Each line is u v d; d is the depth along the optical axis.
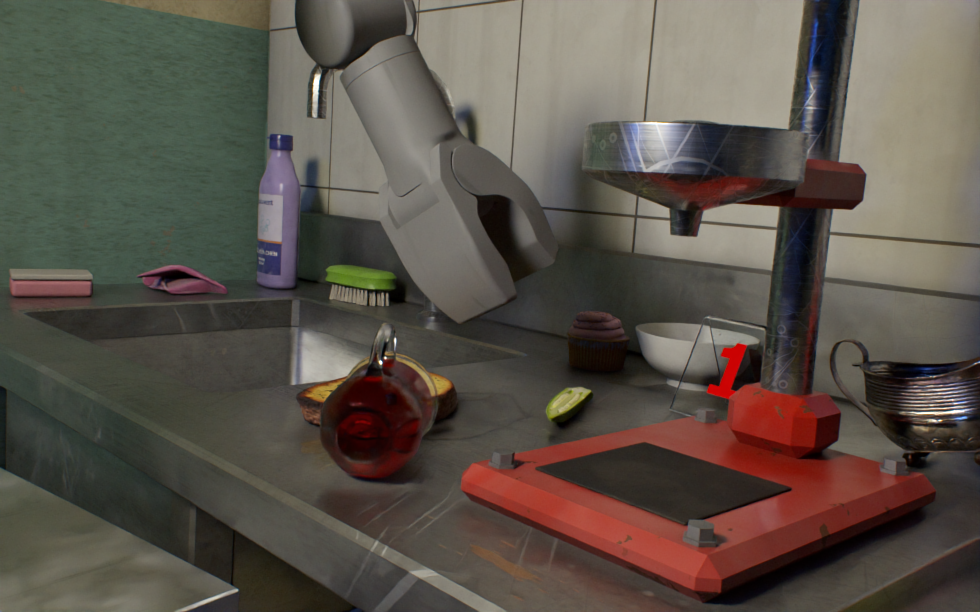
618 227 1.060
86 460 0.906
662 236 1.017
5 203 1.351
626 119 1.046
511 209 0.724
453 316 0.731
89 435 0.730
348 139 1.431
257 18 1.571
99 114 1.421
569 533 0.472
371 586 0.469
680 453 0.576
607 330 0.924
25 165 1.362
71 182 1.407
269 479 0.551
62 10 1.367
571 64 1.101
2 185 1.345
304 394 0.675
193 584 0.539
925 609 0.426
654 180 0.461
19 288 1.156
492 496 0.511
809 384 0.595
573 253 1.089
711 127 0.446
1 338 0.910
